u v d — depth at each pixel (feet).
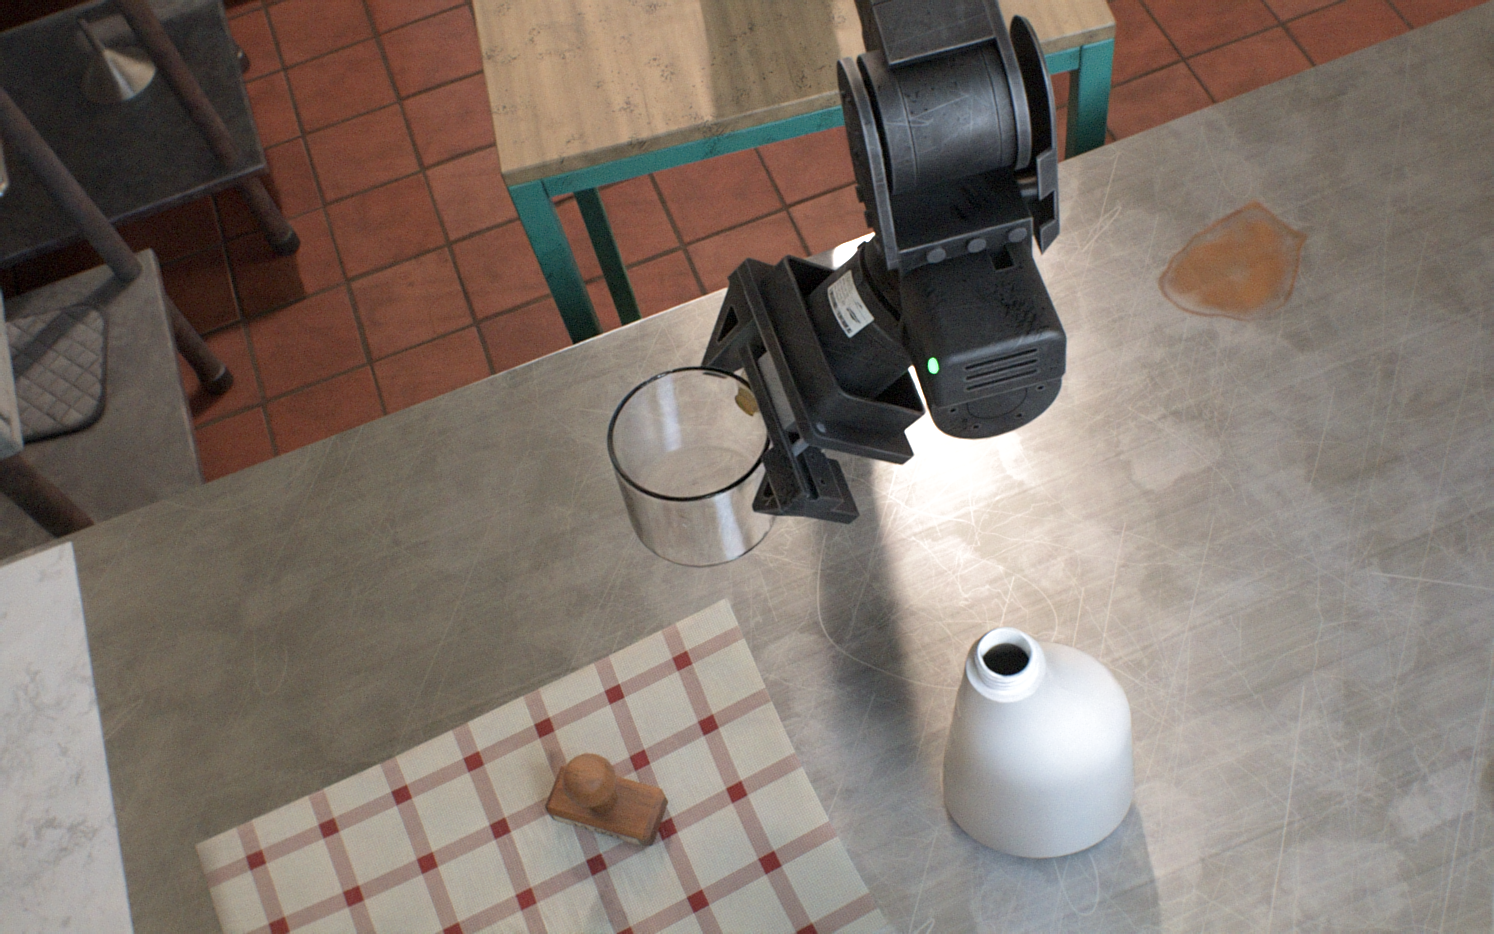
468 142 7.709
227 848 2.891
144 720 3.047
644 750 2.890
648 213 7.357
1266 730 2.773
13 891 2.897
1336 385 3.098
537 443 3.256
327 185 7.681
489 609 3.077
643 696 2.942
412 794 2.900
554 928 2.748
